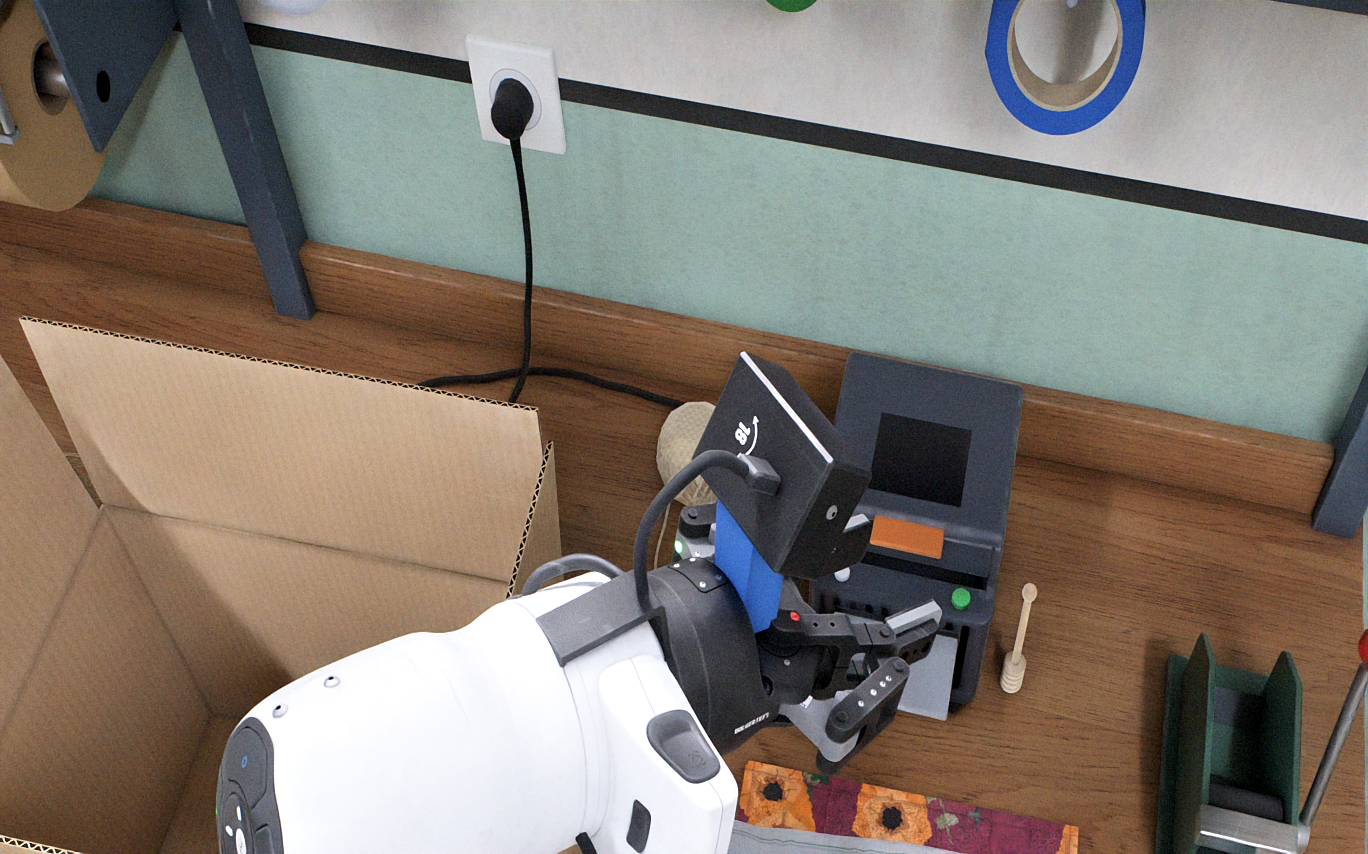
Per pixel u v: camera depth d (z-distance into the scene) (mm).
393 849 481
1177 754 1138
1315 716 1165
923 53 1067
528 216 1251
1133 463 1266
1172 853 1095
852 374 1137
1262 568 1232
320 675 493
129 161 1366
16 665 916
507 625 527
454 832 494
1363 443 1163
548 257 1318
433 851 491
